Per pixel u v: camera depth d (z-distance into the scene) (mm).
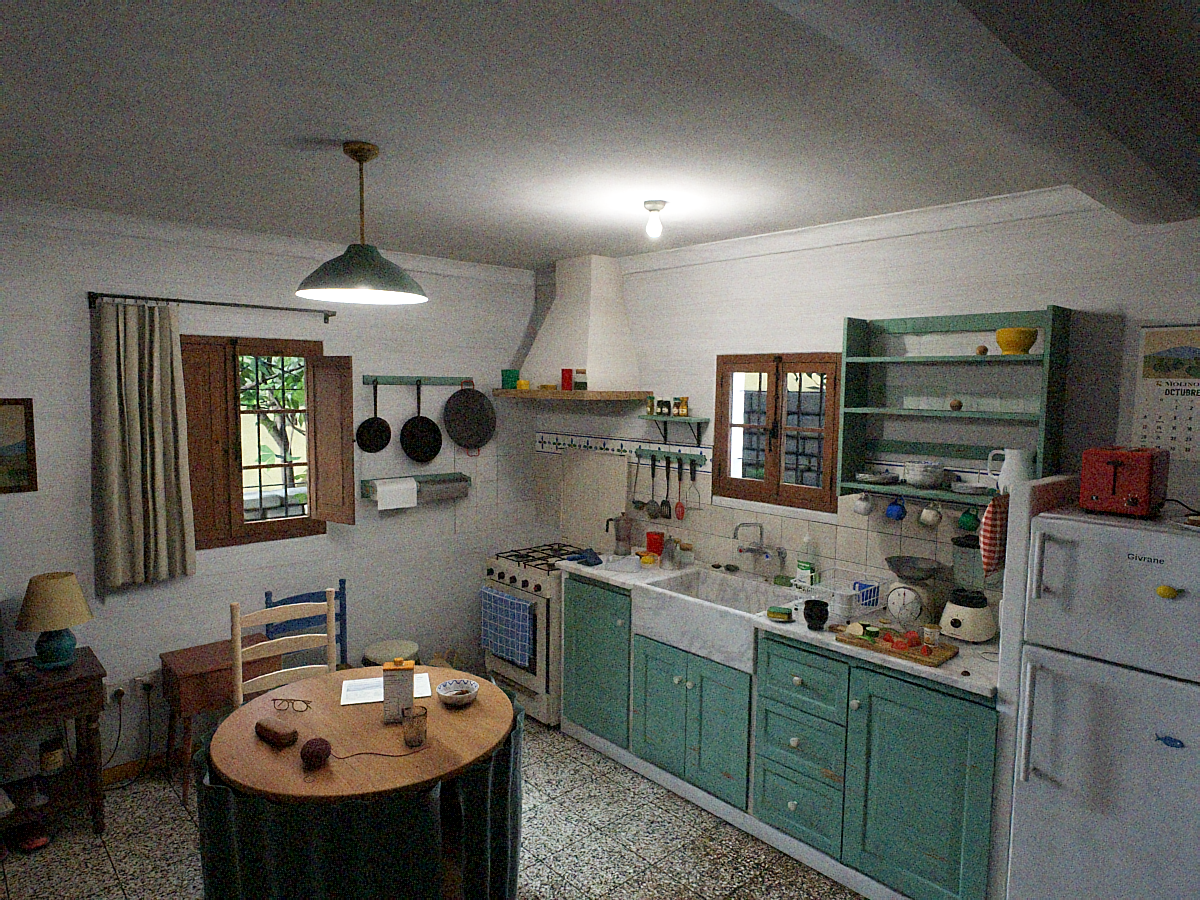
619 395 3958
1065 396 2665
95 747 3001
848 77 1702
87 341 3233
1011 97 1396
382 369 4163
